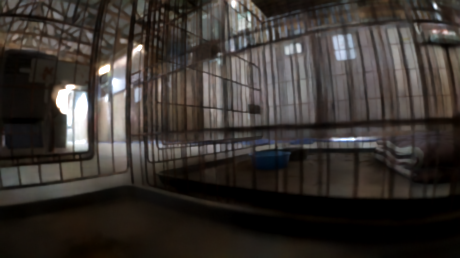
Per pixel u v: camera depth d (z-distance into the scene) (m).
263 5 0.929
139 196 0.338
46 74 0.247
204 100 2.989
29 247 0.127
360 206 0.236
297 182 0.438
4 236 0.115
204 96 2.988
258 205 0.354
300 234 0.191
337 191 0.343
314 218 0.189
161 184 0.527
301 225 0.192
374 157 0.674
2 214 0.146
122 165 0.871
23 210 0.185
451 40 1.084
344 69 1.895
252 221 0.222
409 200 0.185
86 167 0.791
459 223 0.095
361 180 0.393
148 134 0.348
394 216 0.227
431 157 0.262
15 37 5.793
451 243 0.091
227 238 0.210
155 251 0.179
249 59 0.238
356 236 0.161
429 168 0.285
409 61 1.496
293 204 0.294
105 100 4.914
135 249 0.179
